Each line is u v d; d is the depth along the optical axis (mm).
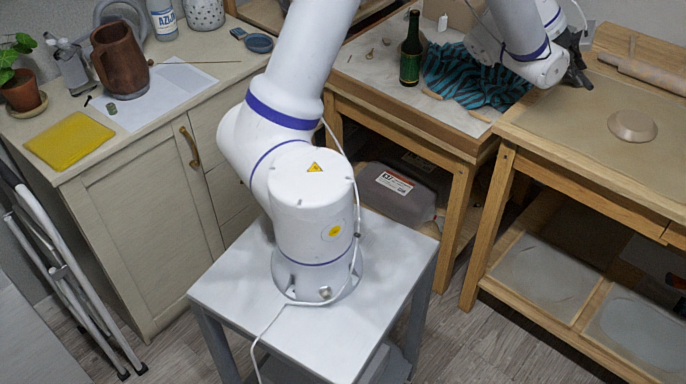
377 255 1180
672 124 1315
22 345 1341
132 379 1780
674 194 1148
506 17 1045
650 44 1578
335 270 1055
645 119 1293
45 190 1448
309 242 975
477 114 1466
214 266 1168
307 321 1069
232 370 1381
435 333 1879
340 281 1075
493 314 1927
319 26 950
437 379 1764
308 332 1052
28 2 1392
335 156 987
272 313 1083
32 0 1397
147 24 1587
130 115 1399
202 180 1640
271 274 1150
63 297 1754
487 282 1785
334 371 994
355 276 1126
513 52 1165
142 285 1675
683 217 1109
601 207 1280
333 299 1071
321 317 1075
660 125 1314
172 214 1624
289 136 1035
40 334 1370
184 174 1580
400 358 1583
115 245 1507
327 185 935
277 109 1005
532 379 1753
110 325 1560
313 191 926
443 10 1792
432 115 1486
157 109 1414
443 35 1784
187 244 1745
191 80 1505
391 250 1189
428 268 1205
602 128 1309
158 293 1753
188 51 1615
